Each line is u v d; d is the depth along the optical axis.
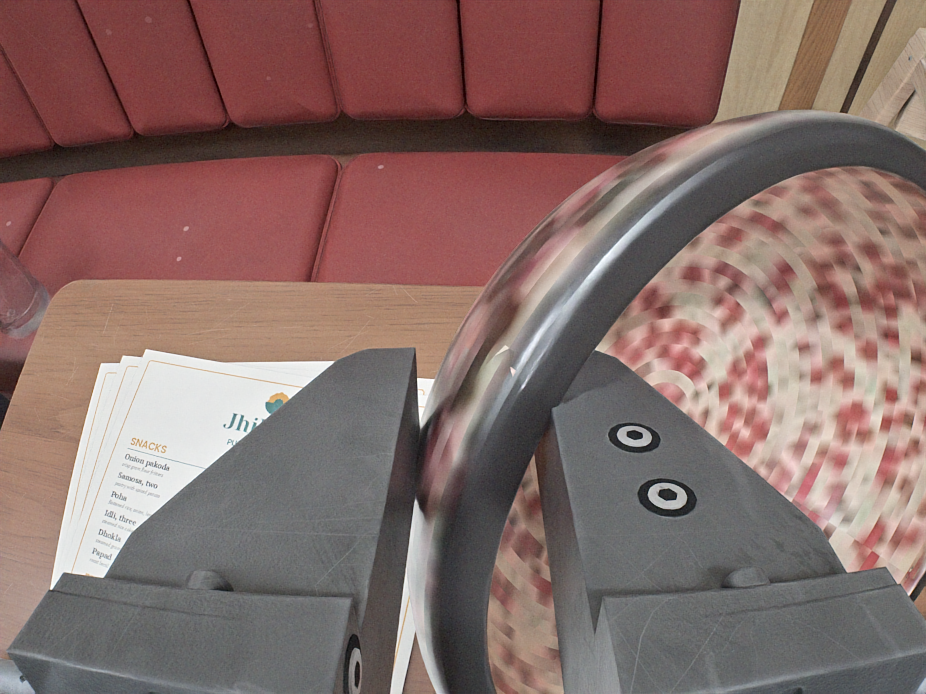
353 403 0.105
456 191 0.817
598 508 0.079
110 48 0.756
